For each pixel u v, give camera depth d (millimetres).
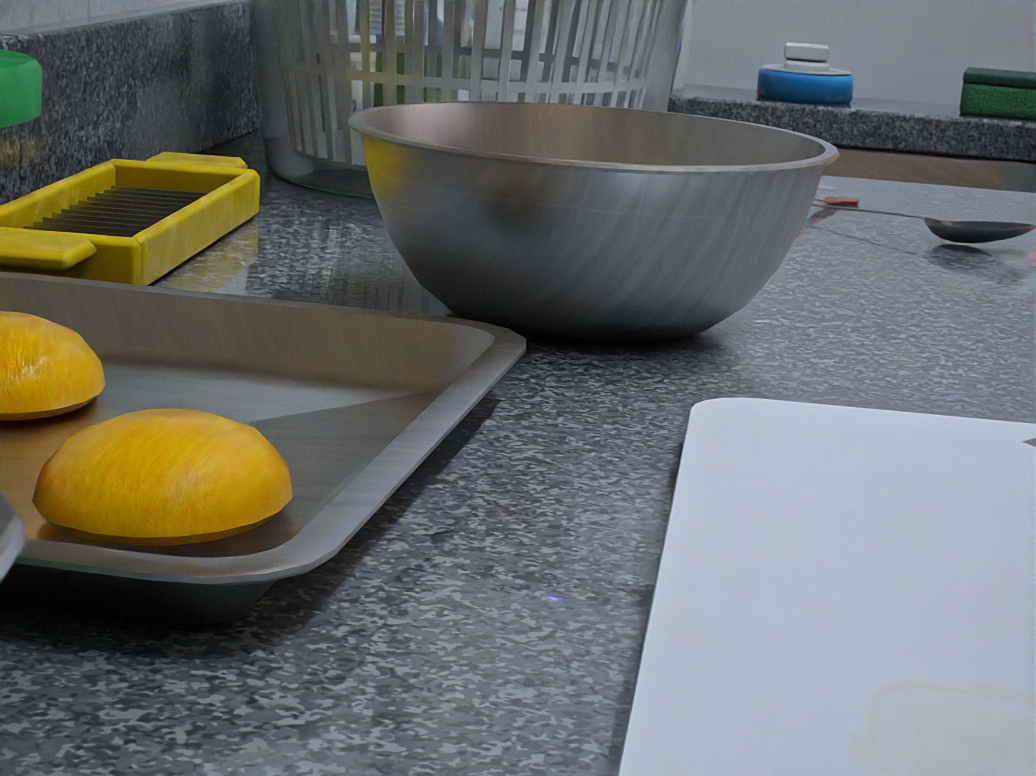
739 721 388
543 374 699
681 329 747
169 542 490
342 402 638
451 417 557
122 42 1012
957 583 474
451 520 537
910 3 1719
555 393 674
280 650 441
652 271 713
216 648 440
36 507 502
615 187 695
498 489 566
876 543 500
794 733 384
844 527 511
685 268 717
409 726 407
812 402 684
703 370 719
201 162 970
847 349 767
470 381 598
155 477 491
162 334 684
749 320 807
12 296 696
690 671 411
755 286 753
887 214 1043
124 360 673
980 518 525
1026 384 730
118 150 1022
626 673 441
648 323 733
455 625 462
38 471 549
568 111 856
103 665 427
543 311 728
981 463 577
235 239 907
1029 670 423
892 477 557
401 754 394
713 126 841
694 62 1759
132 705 408
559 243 706
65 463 500
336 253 890
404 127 817
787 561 482
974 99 1626
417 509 544
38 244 749
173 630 449
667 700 396
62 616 453
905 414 626
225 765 384
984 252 998
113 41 1000
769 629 437
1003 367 754
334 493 544
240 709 410
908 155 1620
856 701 401
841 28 1733
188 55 1114
